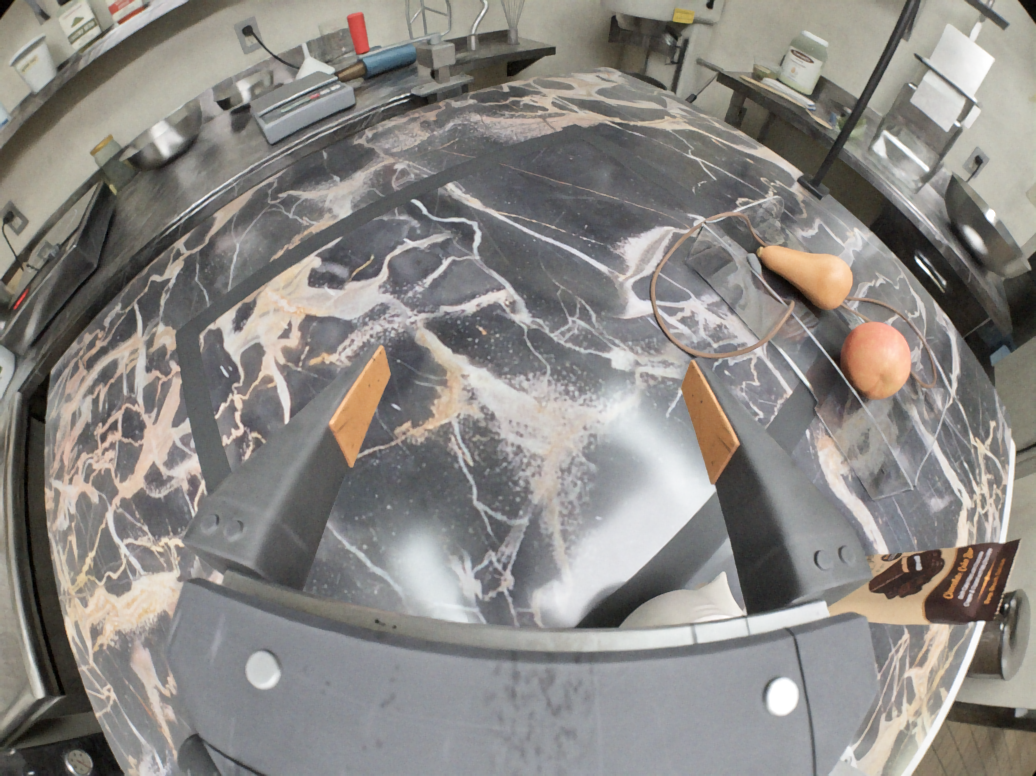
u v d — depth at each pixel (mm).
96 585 205
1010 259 347
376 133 506
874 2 377
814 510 61
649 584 242
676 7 780
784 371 317
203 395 303
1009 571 68
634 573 246
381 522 261
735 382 311
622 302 345
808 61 691
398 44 460
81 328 397
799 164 1157
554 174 437
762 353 325
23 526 233
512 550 254
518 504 268
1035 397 645
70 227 359
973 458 266
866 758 140
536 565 250
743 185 455
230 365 317
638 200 417
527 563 250
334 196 427
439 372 313
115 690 158
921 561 143
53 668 157
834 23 572
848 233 433
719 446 88
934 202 602
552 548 255
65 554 210
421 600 238
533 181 429
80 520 232
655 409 300
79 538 223
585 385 308
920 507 248
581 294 349
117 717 143
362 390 101
